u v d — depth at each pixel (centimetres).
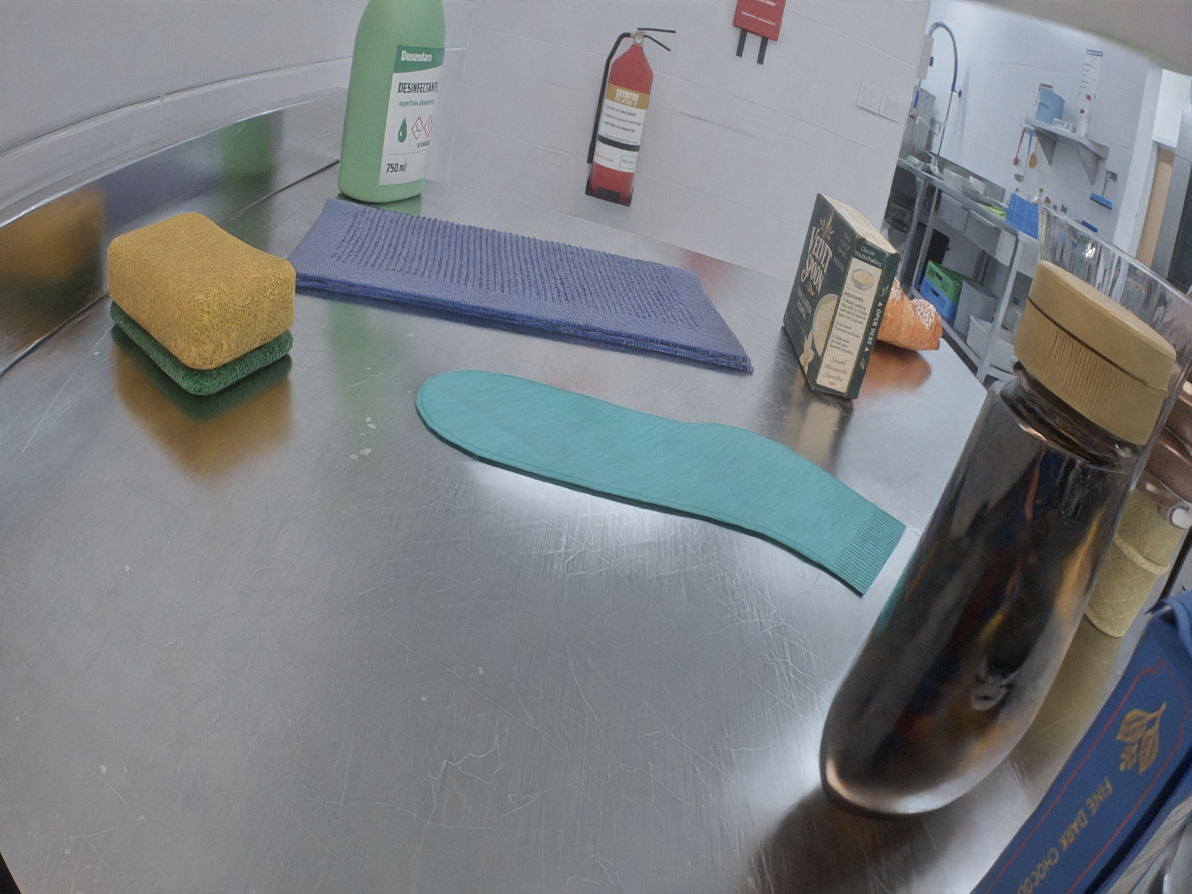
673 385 38.0
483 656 19.1
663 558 25.3
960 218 396.2
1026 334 13.8
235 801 12.4
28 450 17.6
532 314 39.4
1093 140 334.7
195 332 23.3
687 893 14.3
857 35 222.6
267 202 46.3
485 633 19.9
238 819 12.1
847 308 40.8
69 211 23.6
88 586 14.9
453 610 20.3
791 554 27.5
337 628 18.1
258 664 15.9
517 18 226.1
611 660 20.4
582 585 22.9
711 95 233.4
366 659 17.6
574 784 16.3
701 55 228.8
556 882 13.8
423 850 13.5
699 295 50.5
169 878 9.9
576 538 25.0
